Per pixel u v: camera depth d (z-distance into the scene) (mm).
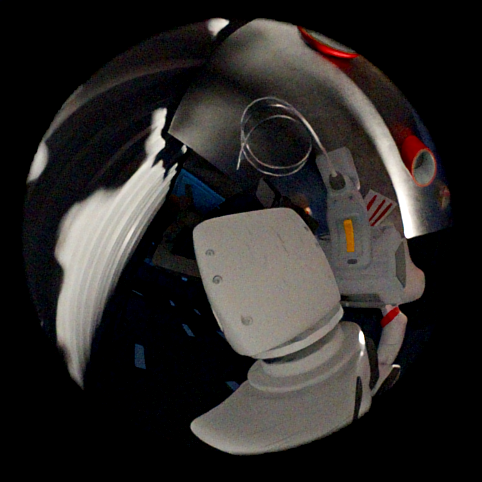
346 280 123
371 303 86
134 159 247
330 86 77
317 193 297
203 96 163
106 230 305
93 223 185
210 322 9704
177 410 816
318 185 275
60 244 83
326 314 64
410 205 133
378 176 161
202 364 3476
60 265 84
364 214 111
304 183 290
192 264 92
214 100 171
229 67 98
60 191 54
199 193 949
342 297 119
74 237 133
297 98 127
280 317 61
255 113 182
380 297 79
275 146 235
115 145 140
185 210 113
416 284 113
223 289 70
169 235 99
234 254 82
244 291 70
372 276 97
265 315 62
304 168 254
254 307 65
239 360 4743
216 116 206
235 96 156
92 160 103
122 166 216
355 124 112
